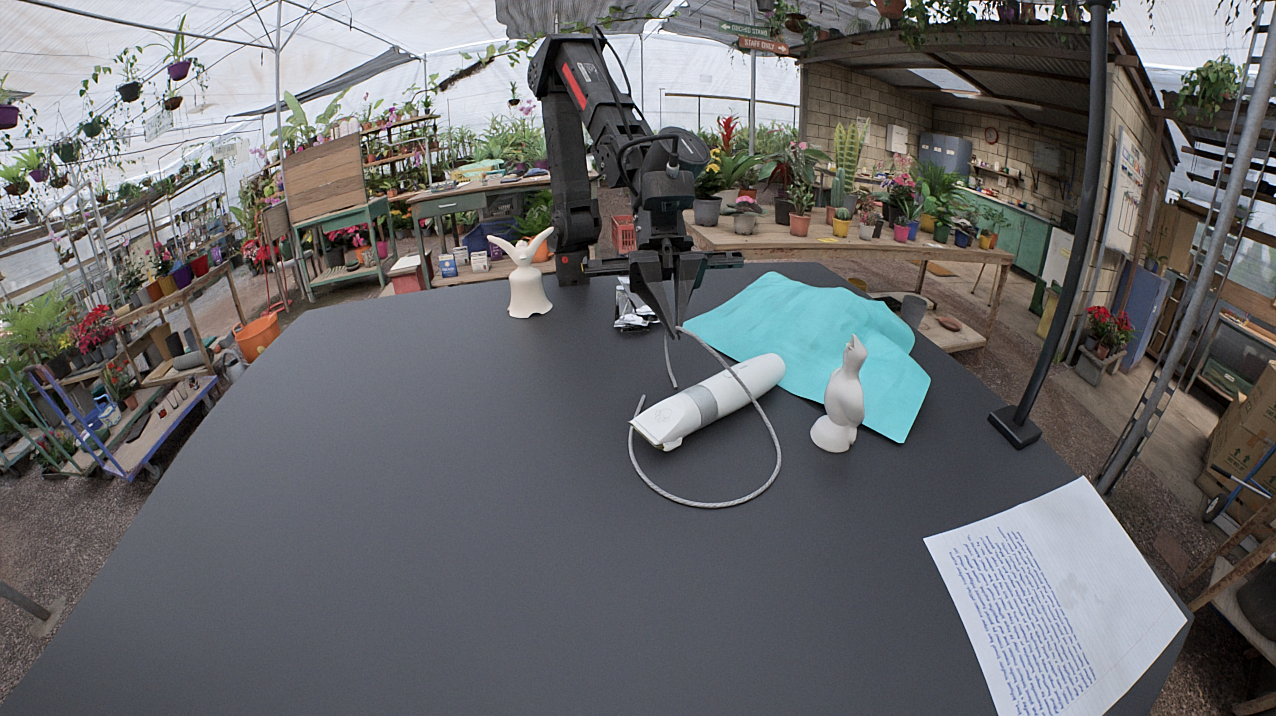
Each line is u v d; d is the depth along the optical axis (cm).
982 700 12.8
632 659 20.0
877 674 17.1
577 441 37.0
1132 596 12.5
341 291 330.9
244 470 29.3
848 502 29.7
